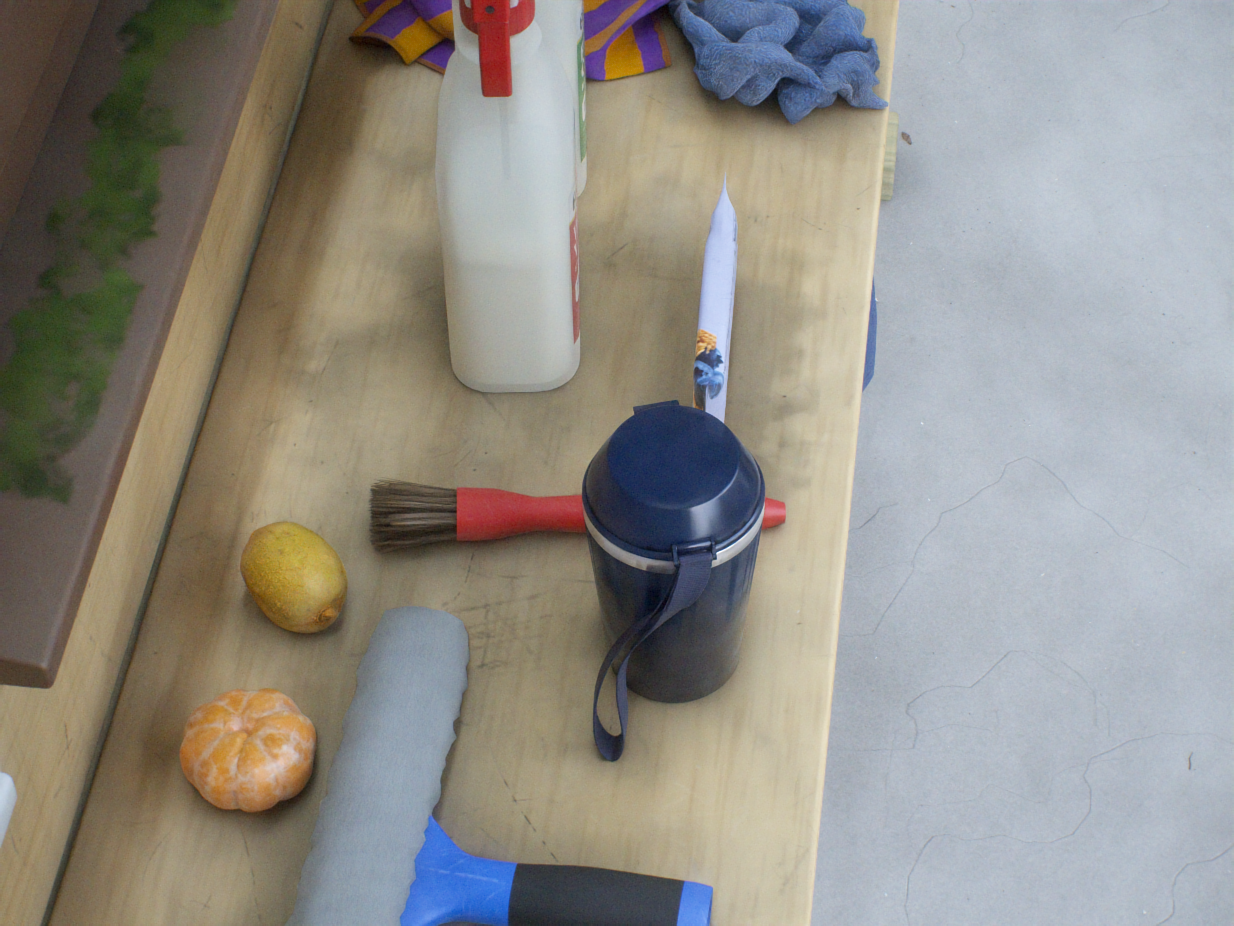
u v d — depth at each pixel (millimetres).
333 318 1462
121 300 1067
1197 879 1956
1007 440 2236
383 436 1405
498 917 1190
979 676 2078
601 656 1310
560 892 1184
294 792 1239
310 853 1194
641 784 1261
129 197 1103
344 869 1176
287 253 1495
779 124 1558
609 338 1449
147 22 1170
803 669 1303
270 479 1387
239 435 1407
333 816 1198
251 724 1237
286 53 1541
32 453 1011
